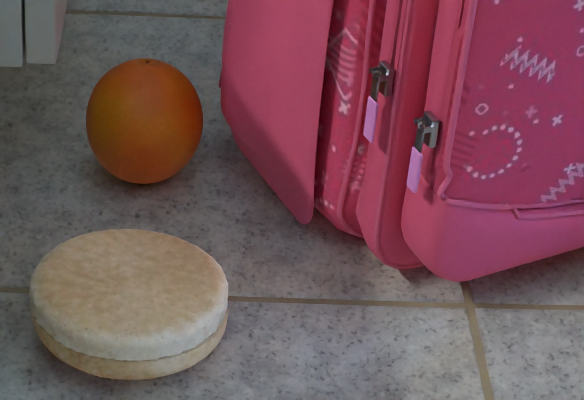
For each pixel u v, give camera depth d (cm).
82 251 78.4
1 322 79.1
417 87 75.8
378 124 77.8
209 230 87.6
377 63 78.6
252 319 81.2
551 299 84.8
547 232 81.7
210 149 94.6
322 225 88.9
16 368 76.2
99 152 87.8
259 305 82.3
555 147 77.3
